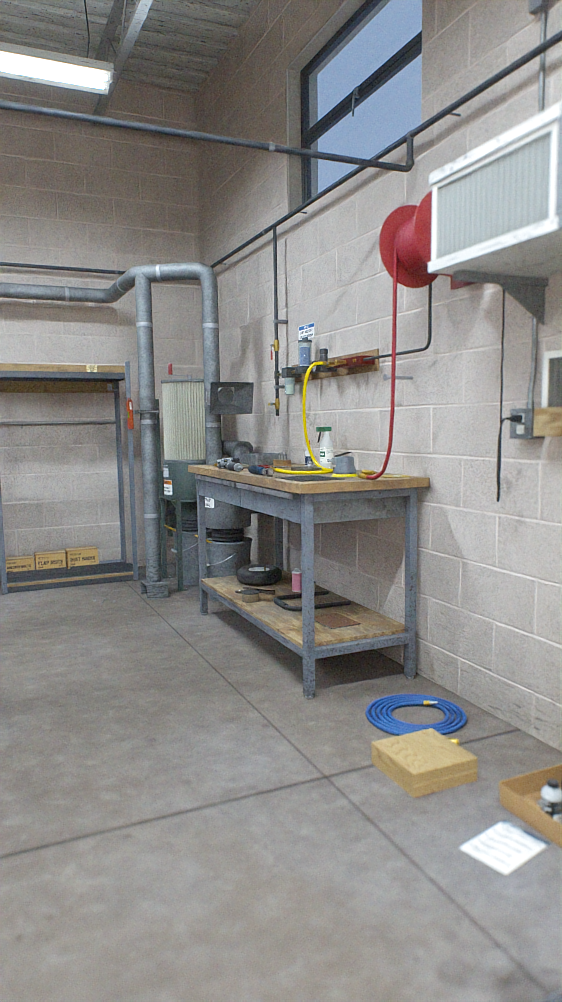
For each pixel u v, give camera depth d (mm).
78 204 5081
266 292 4350
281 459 3868
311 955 1461
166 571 5077
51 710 2744
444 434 2812
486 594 2639
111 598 4516
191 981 1397
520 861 1755
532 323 2316
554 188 1693
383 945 1486
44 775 2233
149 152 5248
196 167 5402
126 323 5309
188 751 2382
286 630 3016
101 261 5188
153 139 5250
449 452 2789
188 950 1480
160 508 5024
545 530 2346
